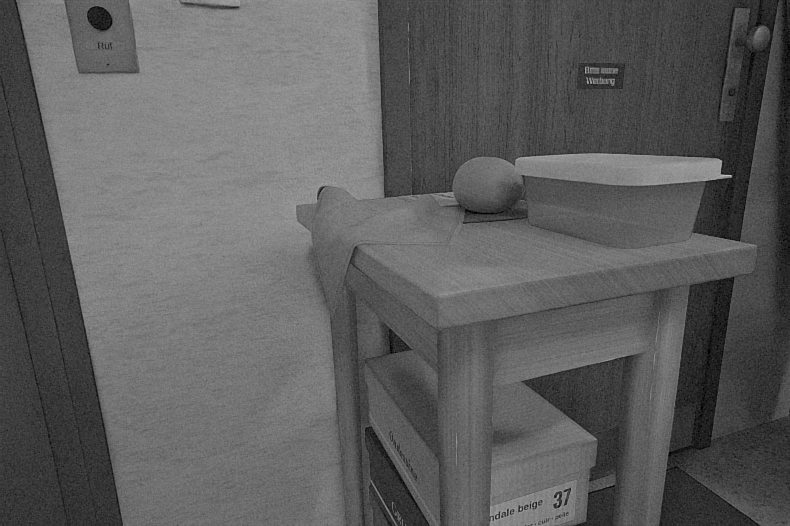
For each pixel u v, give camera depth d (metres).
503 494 0.555
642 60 1.084
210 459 0.948
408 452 0.655
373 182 0.941
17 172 0.732
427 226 0.582
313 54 0.851
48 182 0.748
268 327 0.930
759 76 1.207
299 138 0.873
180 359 0.886
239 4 0.788
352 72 0.881
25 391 0.813
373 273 0.468
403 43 0.880
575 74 1.031
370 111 0.908
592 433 1.292
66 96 0.741
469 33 0.928
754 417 1.556
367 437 0.808
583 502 0.603
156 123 0.790
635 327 0.485
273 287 0.917
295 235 0.910
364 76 0.890
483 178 0.614
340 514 1.083
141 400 0.878
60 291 0.786
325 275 0.611
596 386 1.260
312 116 0.873
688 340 1.346
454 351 0.410
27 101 0.718
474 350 0.413
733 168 1.258
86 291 0.808
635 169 0.420
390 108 0.898
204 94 0.805
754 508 1.241
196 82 0.797
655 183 0.423
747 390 1.513
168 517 0.944
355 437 0.856
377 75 0.898
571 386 1.228
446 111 0.947
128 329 0.843
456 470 0.435
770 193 1.350
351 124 0.901
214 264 0.870
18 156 0.729
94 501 0.878
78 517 0.875
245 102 0.829
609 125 1.091
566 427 0.606
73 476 0.856
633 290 0.414
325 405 1.011
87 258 0.798
